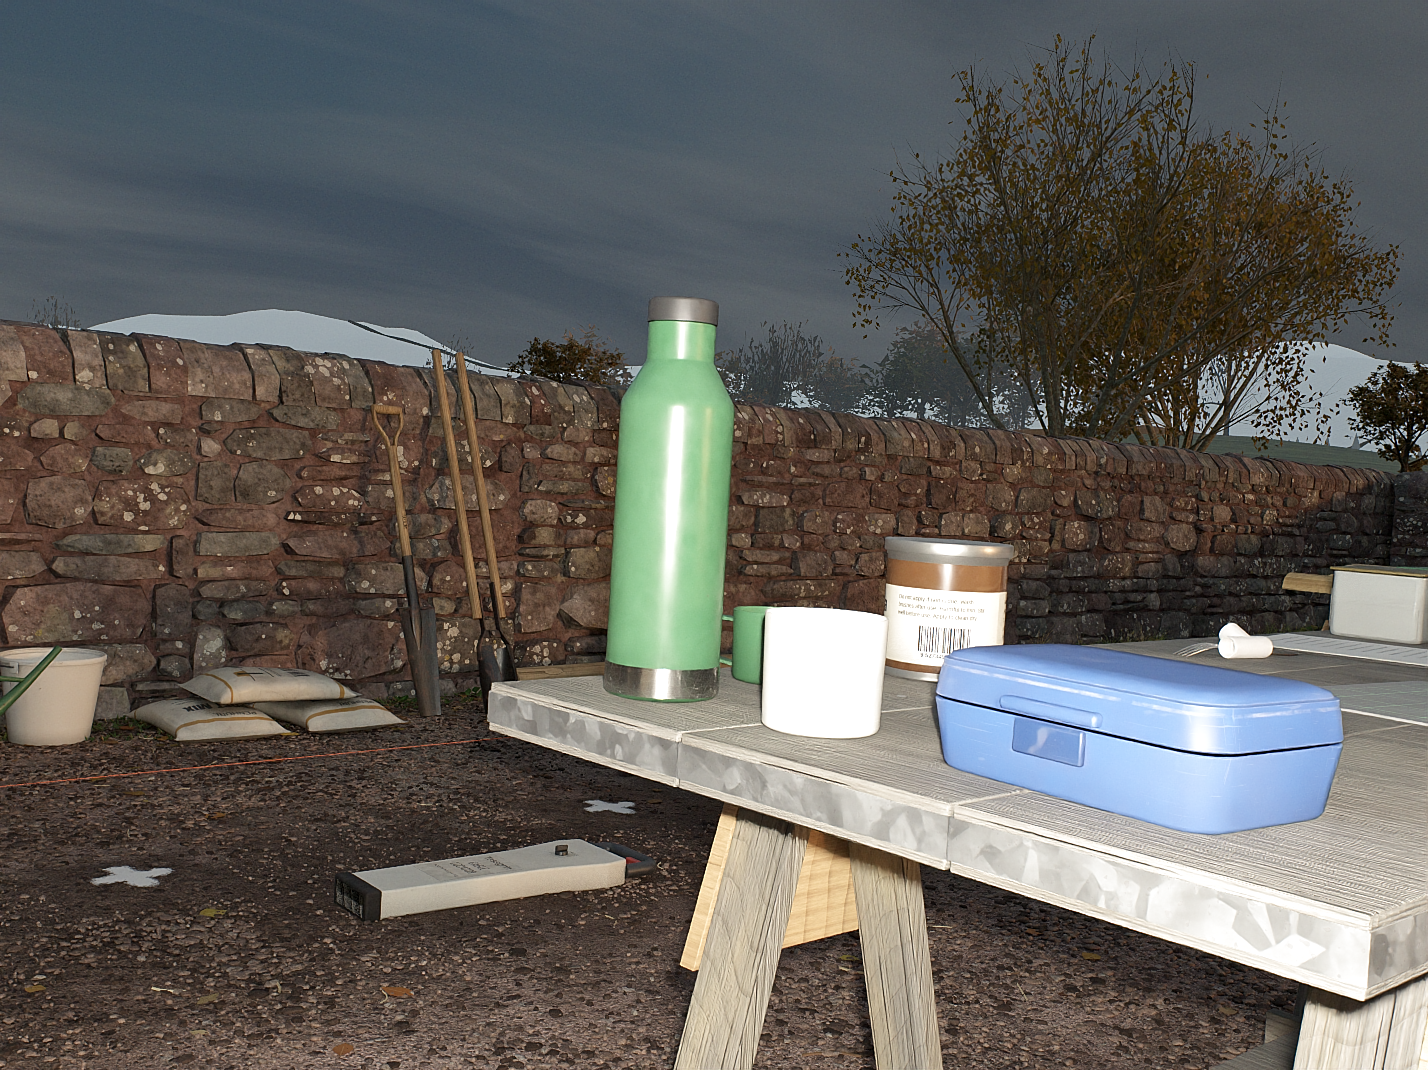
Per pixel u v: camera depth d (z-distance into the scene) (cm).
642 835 366.5
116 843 331.6
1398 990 82.8
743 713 103.9
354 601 542.6
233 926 278.3
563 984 257.8
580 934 285.8
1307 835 76.0
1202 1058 242.5
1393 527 1153.4
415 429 554.3
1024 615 836.3
